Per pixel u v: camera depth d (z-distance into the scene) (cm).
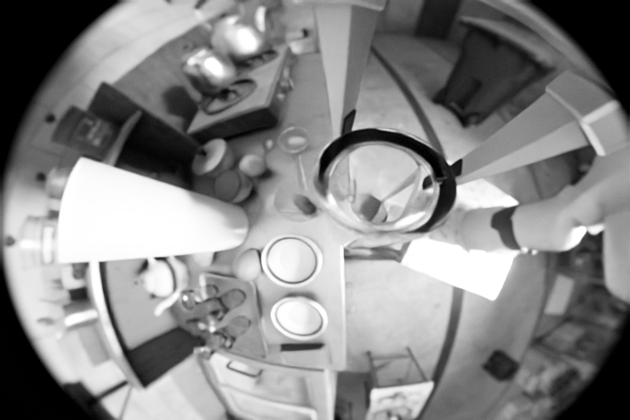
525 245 14.1
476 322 81.4
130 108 10.9
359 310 101.1
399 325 94.2
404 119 119.2
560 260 65.0
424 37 153.3
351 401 81.1
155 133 20.4
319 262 22.8
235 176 23.7
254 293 26.0
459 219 30.5
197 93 36.3
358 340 96.4
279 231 28.5
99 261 13.4
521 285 76.9
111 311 12.4
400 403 42.6
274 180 30.4
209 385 28.3
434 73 126.0
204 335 27.5
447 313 89.2
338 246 26.7
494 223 20.4
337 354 23.1
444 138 110.9
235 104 25.8
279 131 32.5
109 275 15.0
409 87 125.6
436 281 95.9
